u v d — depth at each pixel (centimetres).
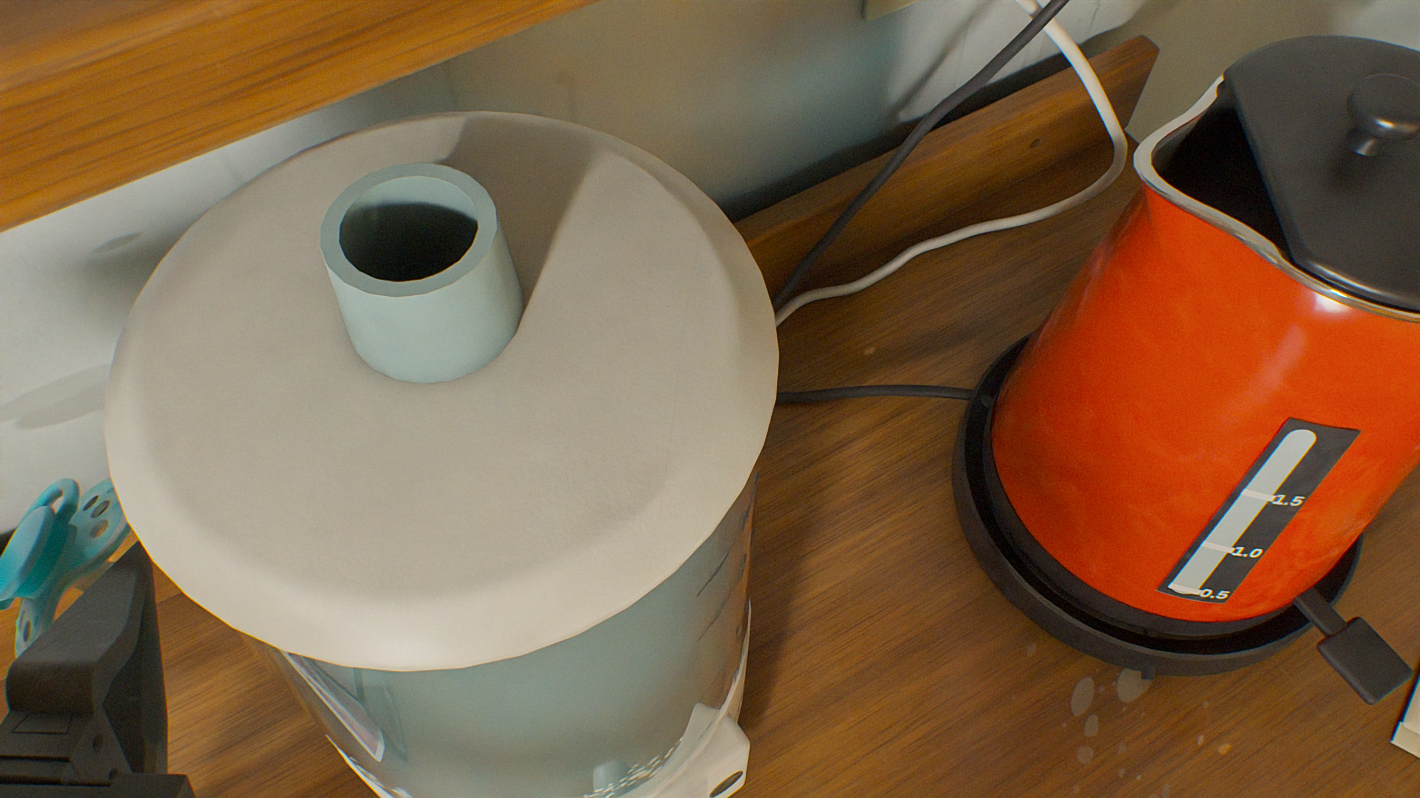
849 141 59.8
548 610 24.9
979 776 48.1
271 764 48.2
